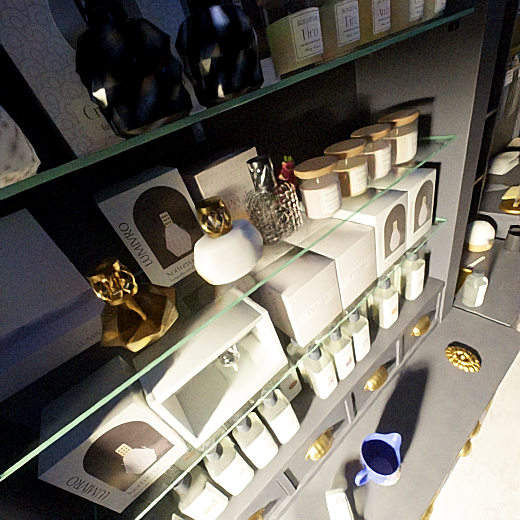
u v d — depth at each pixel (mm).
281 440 657
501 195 1402
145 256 449
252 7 422
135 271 584
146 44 263
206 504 548
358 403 835
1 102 390
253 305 500
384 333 840
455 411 810
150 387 418
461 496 1186
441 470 714
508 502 1131
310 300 549
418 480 712
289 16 345
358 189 542
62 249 492
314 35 362
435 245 887
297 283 529
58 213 471
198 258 404
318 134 771
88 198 491
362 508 701
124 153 502
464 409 807
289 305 514
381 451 771
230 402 516
